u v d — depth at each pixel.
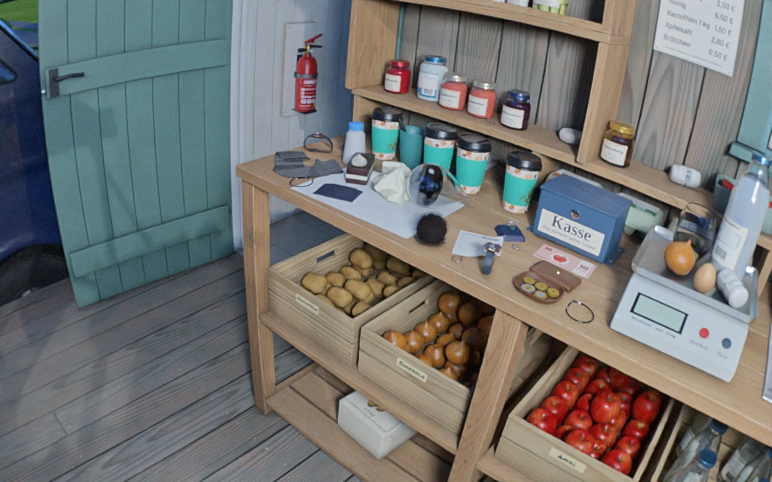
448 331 1.514
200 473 1.514
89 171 1.921
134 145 2.028
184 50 1.983
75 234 1.980
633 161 1.234
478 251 1.062
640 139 1.232
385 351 1.292
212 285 2.426
